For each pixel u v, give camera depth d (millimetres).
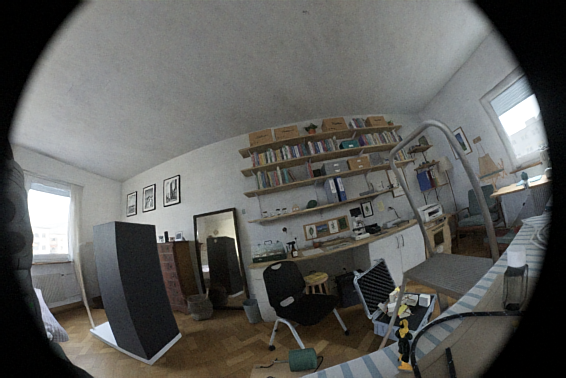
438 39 653
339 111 2267
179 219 2329
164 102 1362
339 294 1495
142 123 1499
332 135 2159
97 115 969
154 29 560
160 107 1404
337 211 2106
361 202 2090
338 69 1415
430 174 1786
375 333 767
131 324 613
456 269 268
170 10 477
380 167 1965
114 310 631
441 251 1259
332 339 901
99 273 704
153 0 343
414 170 2054
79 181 1515
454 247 1366
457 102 1226
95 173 1914
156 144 2034
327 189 2029
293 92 1775
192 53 935
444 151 1867
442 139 1839
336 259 1970
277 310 988
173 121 1725
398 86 1601
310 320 766
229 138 2528
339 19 780
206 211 2304
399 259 1350
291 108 2093
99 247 758
